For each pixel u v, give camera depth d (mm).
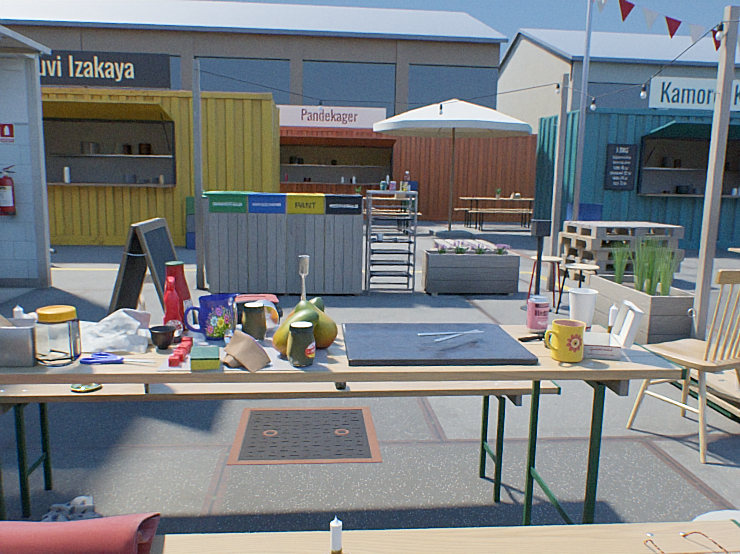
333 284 6596
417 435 3074
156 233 3670
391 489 2536
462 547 1337
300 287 6514
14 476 2569
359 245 6496
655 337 4518
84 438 2953
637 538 1382
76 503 2317
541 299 1955
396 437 3046
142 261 3807
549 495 1974
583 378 1610
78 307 5783
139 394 2223
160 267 3560
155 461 2735
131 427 3094
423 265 6988
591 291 2004
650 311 4482
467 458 2832
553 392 2389
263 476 2622
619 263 5235
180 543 1329
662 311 4490
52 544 1175
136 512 2321
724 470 2759
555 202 7018
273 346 1654
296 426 3150
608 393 3740
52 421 3144
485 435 2622
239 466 2707
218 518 2294
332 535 1235
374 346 1780
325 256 6484
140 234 3352
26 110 6410
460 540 1363
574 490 2557
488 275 6763
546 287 7239
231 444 2926
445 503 2435
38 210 6581
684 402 3348
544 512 2383
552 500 1949
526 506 2171
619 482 2632
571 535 1390
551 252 7109
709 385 3504
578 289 2022
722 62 4125
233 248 6388
